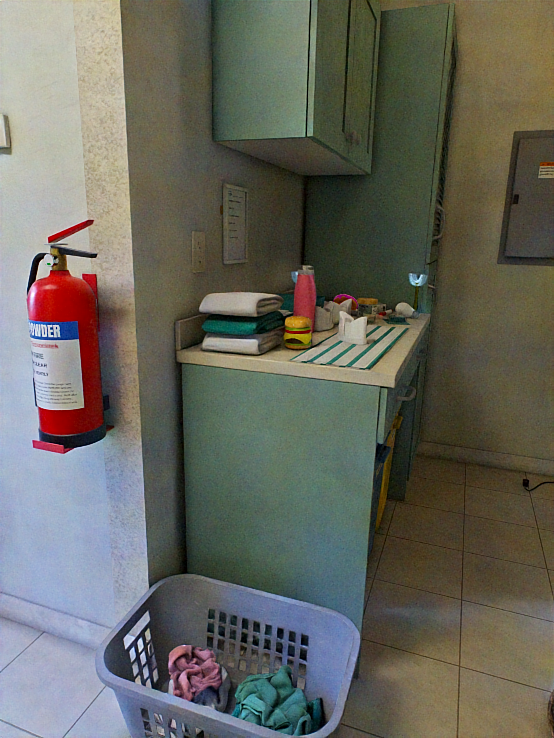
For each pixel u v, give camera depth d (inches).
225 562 59.46
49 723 50.91
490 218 100.79
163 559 57.74
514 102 94.98
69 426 45.72
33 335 44.08
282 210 81.20
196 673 51.60
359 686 55.98
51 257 43.43
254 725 39.77
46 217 48.74
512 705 54.14
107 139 44.60
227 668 56.29
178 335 54.53
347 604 55.05
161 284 51.37
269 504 55.52
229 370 53.39
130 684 43.12
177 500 59.31
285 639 53.71
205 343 54.44
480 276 103.84
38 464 56.82
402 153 83.00
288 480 54.01
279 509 55.23
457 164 100.59
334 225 89.41
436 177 82.16
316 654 52.72
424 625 65.08
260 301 53.38
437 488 101.12
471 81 96.55
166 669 55.90
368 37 74.13
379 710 53.19
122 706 45.56
